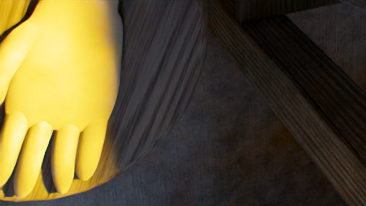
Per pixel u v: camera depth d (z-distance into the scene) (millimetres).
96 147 762
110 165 804
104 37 713
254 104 1392
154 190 1416
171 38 755
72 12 692
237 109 1386
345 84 924
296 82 935
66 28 698
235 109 1385
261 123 1417
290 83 935
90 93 732
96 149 763
